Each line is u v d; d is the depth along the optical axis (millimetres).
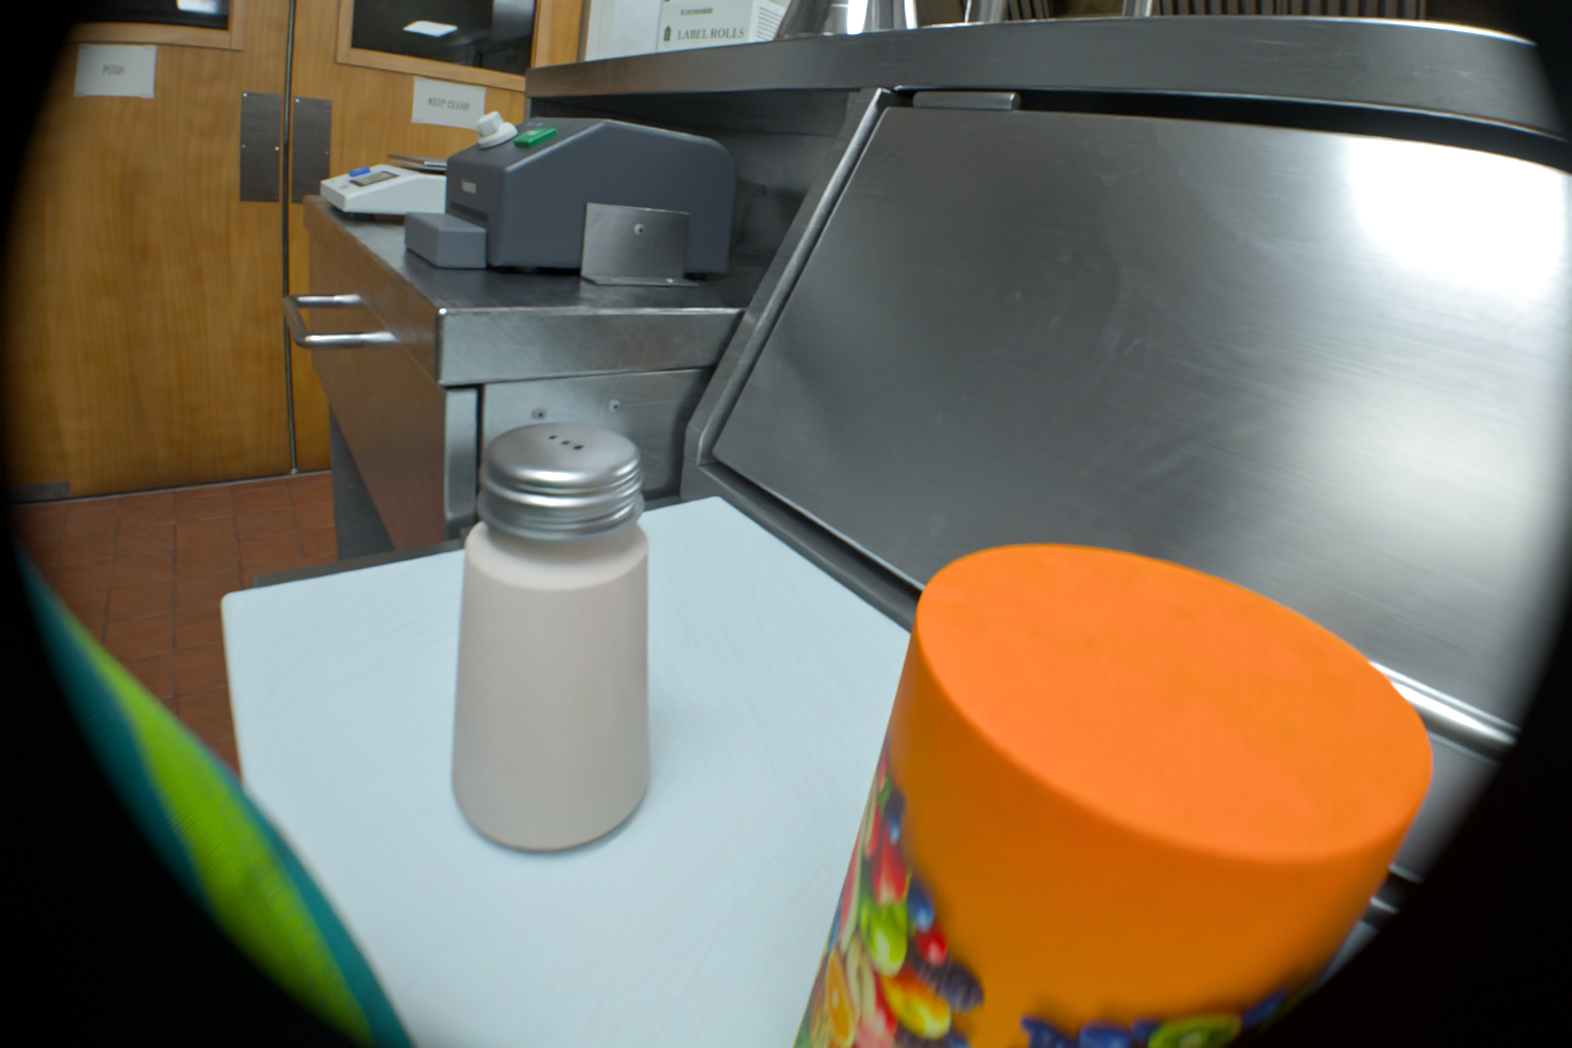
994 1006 66
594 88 761
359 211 603
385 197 612
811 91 510
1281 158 274
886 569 343
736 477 423
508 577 156
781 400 405
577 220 456
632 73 697
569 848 177
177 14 4942
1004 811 66
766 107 656
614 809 179
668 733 225
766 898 172
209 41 1717
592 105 909
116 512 1772
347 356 589
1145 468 268
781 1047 135
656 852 180
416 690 222
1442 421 209
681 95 656
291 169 1966
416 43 6291
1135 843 57
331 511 2039
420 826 174
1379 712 74
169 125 1718
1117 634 89
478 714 164
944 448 327
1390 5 2040
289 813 166
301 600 253
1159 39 322
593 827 174
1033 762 65
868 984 82
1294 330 250
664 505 430
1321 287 248
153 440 1894
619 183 468
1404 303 228
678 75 634
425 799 182
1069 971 61
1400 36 246
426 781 188
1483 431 199
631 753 182
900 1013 75
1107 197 320
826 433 375
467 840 173
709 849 184
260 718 195
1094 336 300
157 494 1915
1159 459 266
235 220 1903
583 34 2438
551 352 370
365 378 522
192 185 1801
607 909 162
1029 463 299
